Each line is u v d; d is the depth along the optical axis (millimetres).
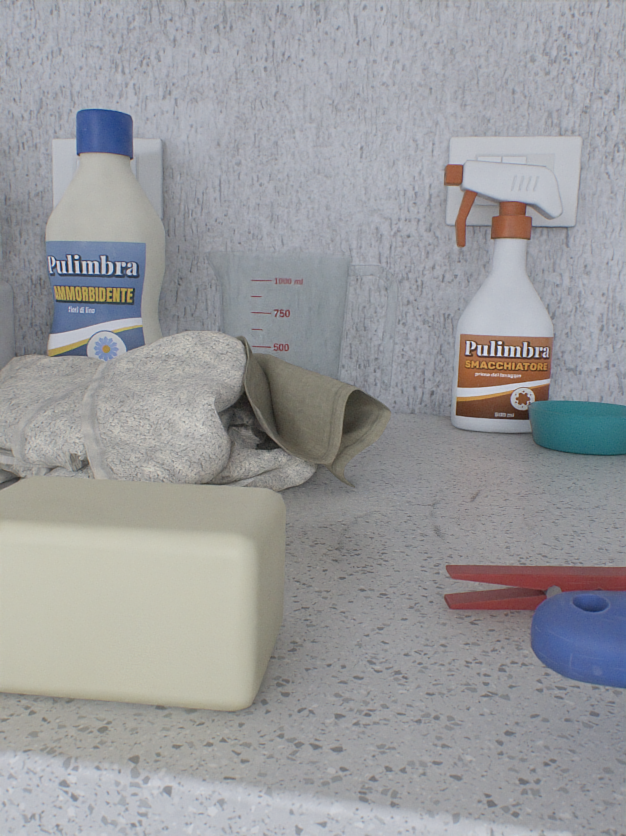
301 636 265
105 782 189
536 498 461
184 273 817
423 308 777
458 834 174
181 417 406
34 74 816
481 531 392
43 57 812
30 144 828
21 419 424
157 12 783
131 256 695
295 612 285
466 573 290
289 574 323
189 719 212
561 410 665
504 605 293
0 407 446
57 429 413
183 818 186
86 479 261
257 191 791
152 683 212
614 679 198
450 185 676
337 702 223
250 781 186
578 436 591
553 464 558
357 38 752
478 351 670
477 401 676
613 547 373
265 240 796
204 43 779
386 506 433
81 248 700
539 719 217
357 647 258
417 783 187
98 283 702
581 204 736
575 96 723
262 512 232
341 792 183
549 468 545
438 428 697
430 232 765
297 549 355
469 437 657
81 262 702
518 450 607
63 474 408
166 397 419
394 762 195
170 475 388
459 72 739
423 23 739
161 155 797
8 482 459
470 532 389
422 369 786
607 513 433
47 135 823
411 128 754
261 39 768
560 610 206
